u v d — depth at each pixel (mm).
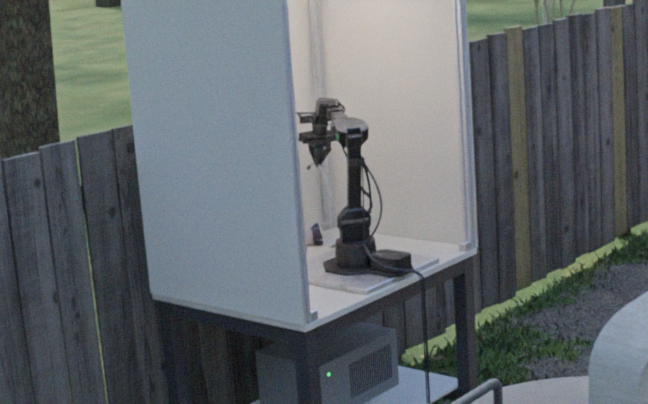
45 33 9176
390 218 4435
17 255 3659
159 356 4144
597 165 6333
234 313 3777
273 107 3486
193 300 3870
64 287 3808
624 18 6419
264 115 3514
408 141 4311
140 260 4040
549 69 5878
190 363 4257
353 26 4348
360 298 3804
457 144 4187
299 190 3531
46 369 3781
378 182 4433
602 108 6316
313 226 4418
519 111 5703
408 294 3983
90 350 3911
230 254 3722
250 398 4503
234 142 3610
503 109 5597
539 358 5169
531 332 5477
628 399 1351
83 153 3815
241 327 3787
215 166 3680
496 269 5684
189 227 3808
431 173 4281
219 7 3530
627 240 6694
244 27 3488
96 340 3926
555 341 5282
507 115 5627
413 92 4252
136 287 4038
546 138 5913
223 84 3586
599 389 1376
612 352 1359
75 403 3882
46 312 3762
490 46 5470
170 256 3891
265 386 4224
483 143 5501
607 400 1371
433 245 4288
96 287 3908
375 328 4353
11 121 9267
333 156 4535
